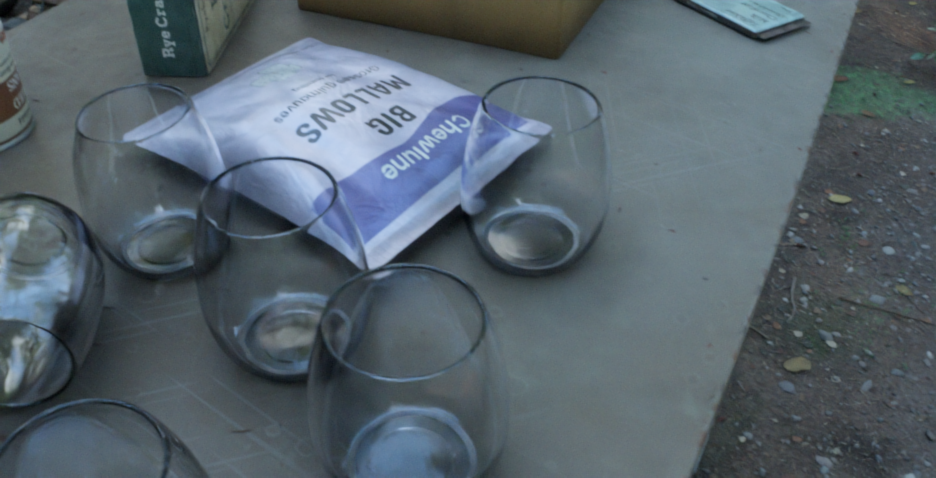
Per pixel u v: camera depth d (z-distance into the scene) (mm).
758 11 769
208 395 426
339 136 528
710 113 641
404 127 545
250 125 542
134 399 423
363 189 508
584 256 509
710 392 425
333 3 772
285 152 521
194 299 482
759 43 738
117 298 483
